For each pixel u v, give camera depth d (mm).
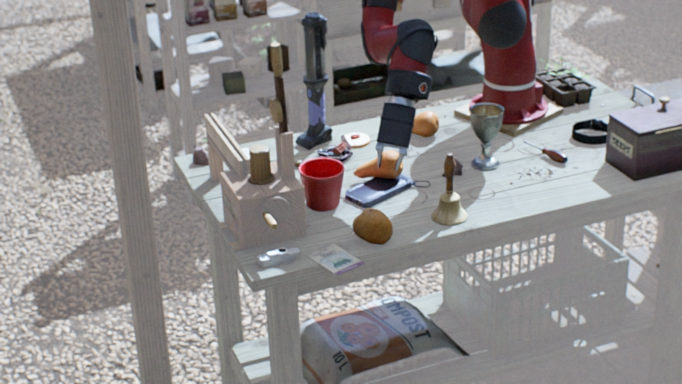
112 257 3979
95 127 5004
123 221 2864
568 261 3326
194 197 2776
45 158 4713
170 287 3805
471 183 2760
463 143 2958
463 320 3138
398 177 2763
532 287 2945
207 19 4072
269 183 2519
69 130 4942
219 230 2597
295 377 2615
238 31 5646
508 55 2971
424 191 2729
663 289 2999
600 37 5742
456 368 2971
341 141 2977
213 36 5204
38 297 3775
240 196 2468
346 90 4729
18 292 3802
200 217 4234
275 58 2416
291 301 2521
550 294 2986
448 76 4699
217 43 5157
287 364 2590
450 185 2571
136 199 2849
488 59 3009
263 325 3609
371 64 4846
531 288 2945
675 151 2751
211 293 3763
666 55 5503
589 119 3071
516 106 3022
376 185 2729
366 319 3018
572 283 2998
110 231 4167
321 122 2955
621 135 2753
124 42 2667
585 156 2871
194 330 3590
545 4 4595
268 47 4365
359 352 2885
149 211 2876
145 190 2848
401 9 4332
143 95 5271
